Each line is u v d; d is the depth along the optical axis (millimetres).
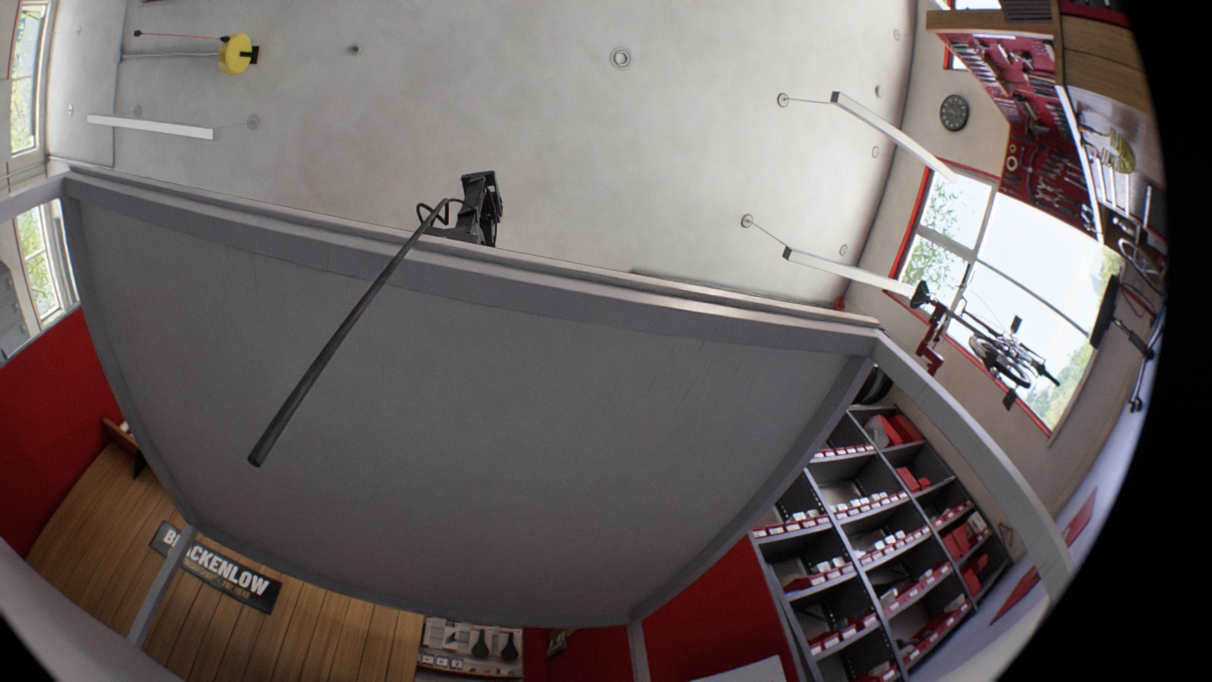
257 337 548
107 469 949
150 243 495
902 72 2680
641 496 666
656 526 713
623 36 2561
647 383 562
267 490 712
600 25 2526
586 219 3037
